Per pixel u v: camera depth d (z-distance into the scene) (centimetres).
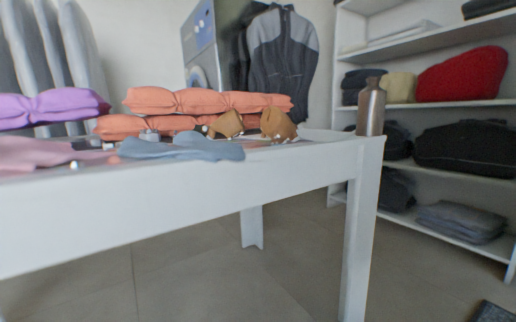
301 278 112.9
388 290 104.0
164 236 155.4
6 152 33.1
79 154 39.5
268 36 155.6
